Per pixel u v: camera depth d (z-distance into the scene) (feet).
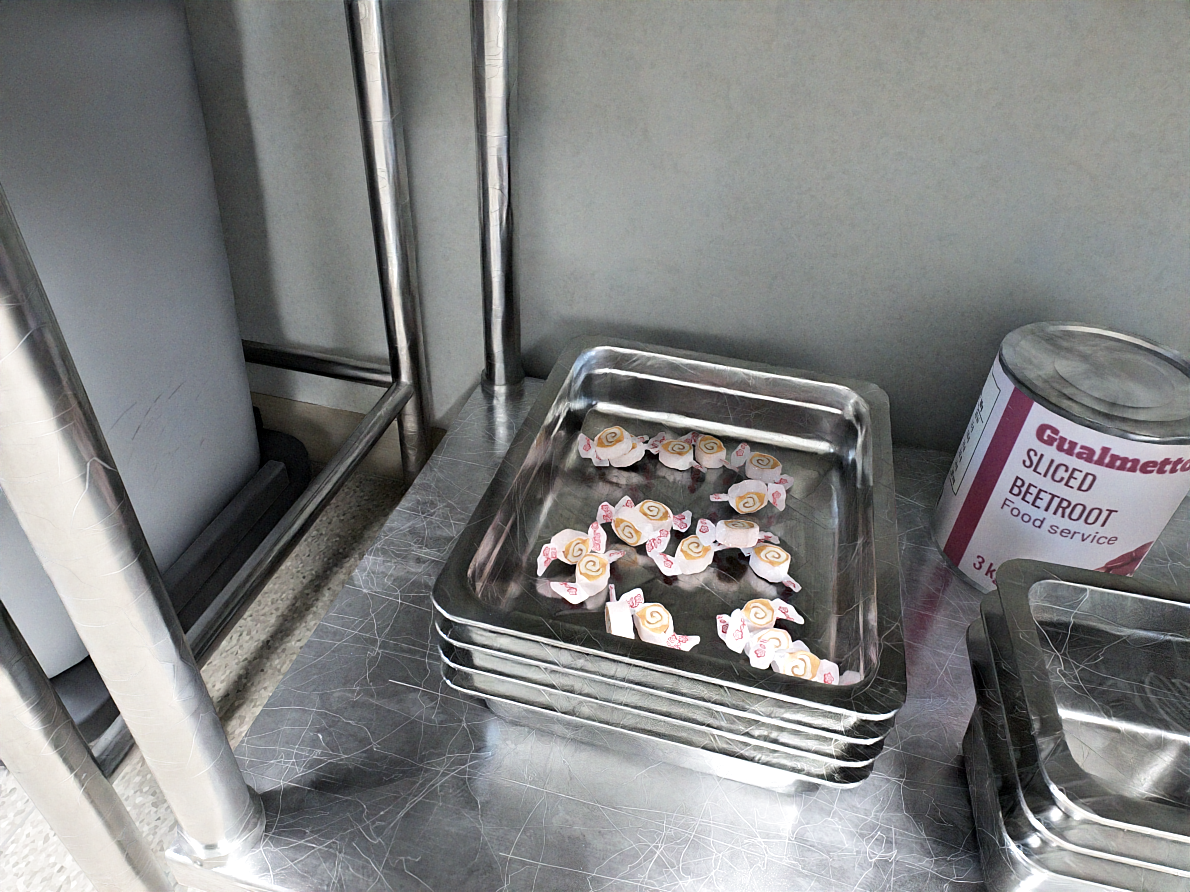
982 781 1.596
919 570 2.223
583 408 2.295
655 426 2.307
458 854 1.568
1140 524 1.917
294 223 2.879
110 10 1.797
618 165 2.465
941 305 2.471
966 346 2.527
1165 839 1.222
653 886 1.537
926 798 1.701
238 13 2.482
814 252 2.472
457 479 2.437
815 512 2.052
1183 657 1.549
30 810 2.319
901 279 2.454
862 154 2.274
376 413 2.724
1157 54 1.972
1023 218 2.267
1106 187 2.170
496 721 1.799
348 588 2.082
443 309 2.937
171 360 2.257
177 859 1.542
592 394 2.312
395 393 2.824
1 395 0.890
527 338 2.920
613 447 2.085
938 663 1.978
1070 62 2.026
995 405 2.006
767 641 1.604
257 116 2.669
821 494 2.108
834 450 2.219
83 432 0.979
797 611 1.793
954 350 2.545
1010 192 2.236
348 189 2.745
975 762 1.654
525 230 2.670
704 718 1.502
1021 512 1.997
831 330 2.609
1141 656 1.568
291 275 3.017
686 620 1.759
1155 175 2.125
